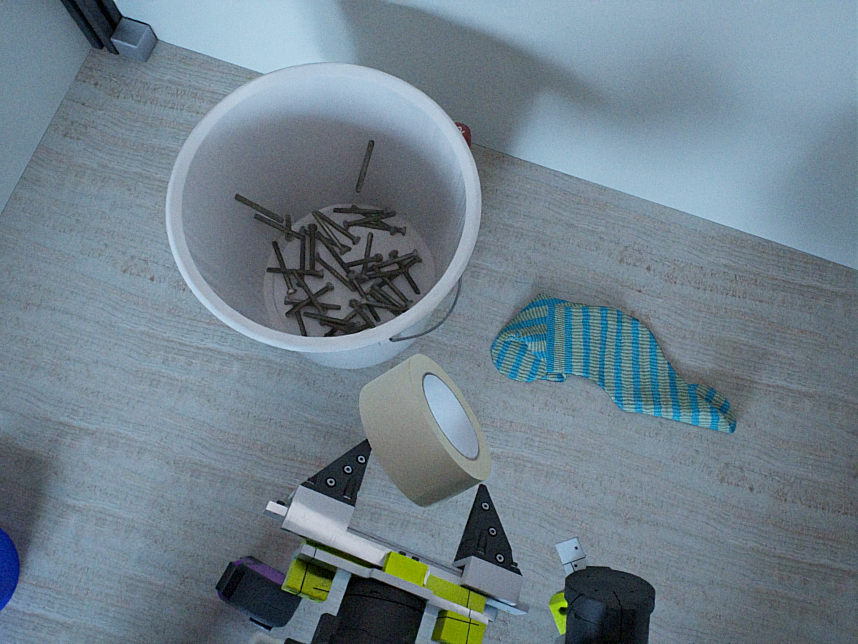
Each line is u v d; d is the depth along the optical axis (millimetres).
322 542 508
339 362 823
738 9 608
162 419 876
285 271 902
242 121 719
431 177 788
